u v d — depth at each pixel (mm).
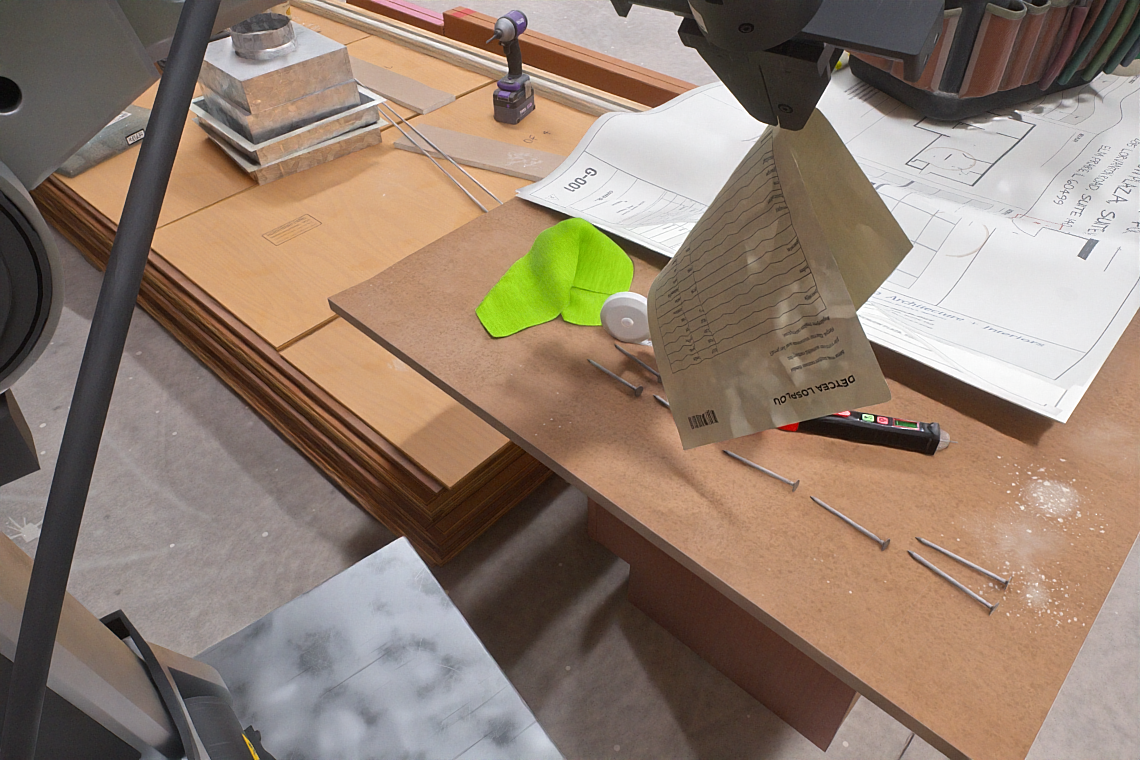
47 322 158
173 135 131
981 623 529
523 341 751
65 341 2025
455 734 480
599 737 1270
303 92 1960
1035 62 984
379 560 571
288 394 1527
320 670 511
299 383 1479
